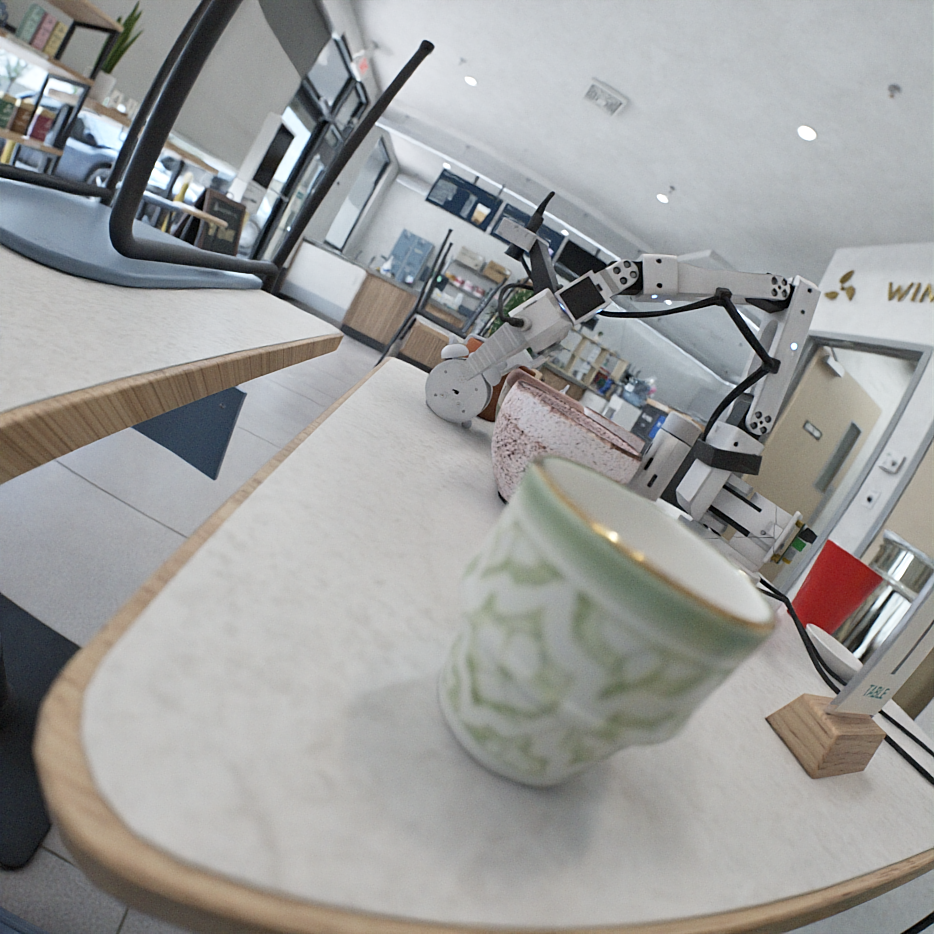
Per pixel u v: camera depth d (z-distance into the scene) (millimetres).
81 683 60
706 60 1832
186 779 57
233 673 83
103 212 444
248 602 103
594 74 2505
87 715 55
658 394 8848
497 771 91
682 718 78
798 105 1729
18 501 779
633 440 536
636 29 1879
